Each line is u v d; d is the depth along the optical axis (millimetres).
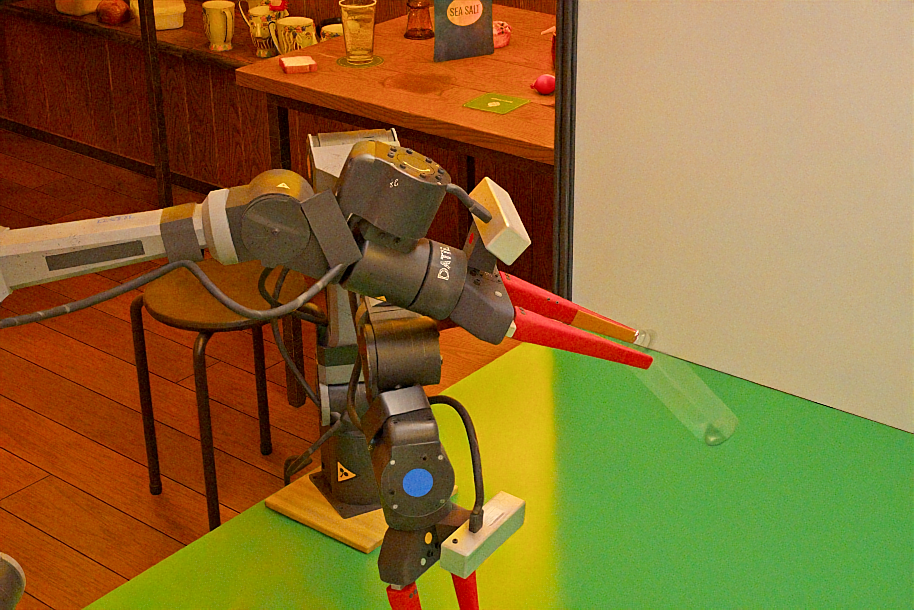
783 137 1733
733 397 1844
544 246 3617
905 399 1750
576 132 1918
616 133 1879
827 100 1682
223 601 1487
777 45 1698
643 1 1789
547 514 1618
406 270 1127
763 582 1503
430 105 2738
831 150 1700
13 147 4835
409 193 1095
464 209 3573
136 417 3248
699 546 1560
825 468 1693
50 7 4633
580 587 1499
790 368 1836
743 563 1532
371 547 1556
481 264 1151
